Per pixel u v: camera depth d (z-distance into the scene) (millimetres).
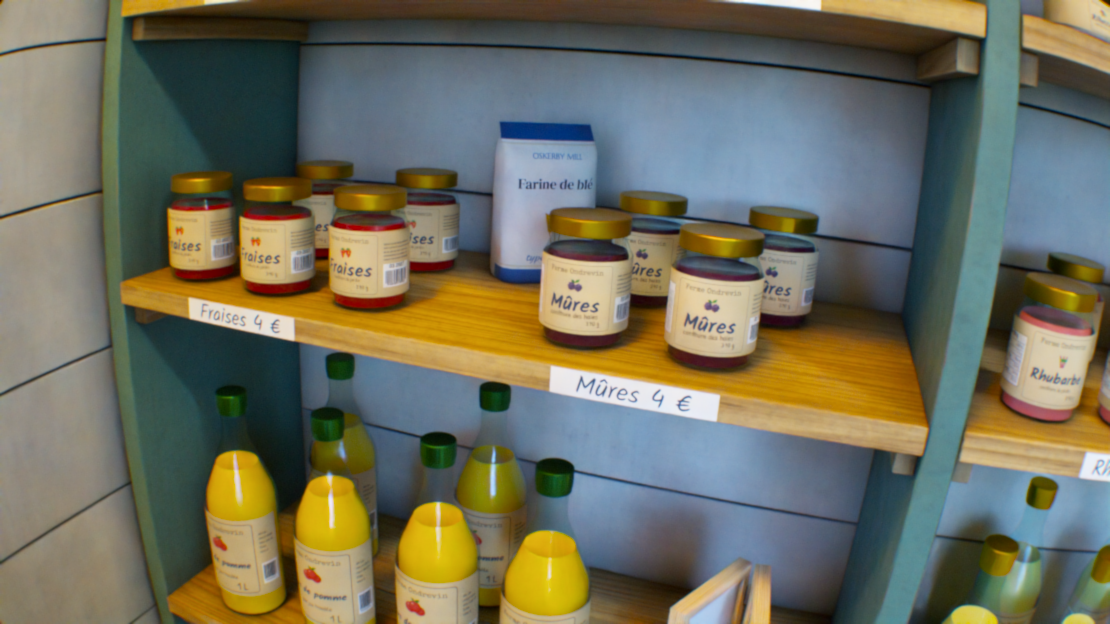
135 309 801
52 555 757
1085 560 828
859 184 831
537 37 905
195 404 919
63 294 759
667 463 983
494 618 934
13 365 695
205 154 872
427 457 763
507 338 686
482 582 935
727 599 777
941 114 684
